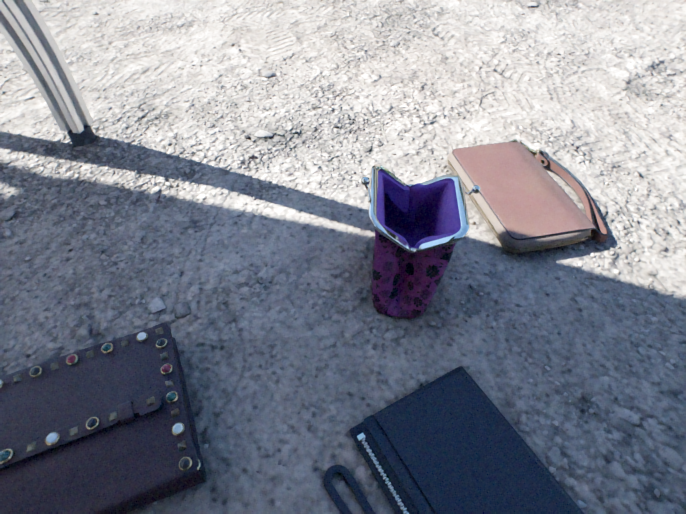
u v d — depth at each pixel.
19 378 0.308
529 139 0.565
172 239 0.445
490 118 0.599
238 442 0.307
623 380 0.335
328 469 0.291
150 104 0.636
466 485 0.279
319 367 0.345
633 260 0.421
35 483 0.263
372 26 0.835
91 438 0.280
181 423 0.285
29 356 0.354
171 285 0.405
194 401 0.327
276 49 0.762
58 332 0.371
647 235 0.444
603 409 0.320
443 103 0.629
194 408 0.324
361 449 0.297
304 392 0.331
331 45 0.773
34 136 0.583
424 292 0.355
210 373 0.343
